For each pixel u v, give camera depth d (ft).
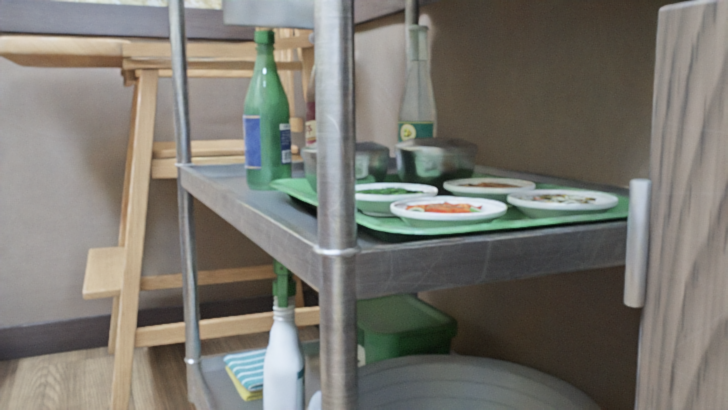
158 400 4.770
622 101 2.598
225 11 3.641
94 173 5.656
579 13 2.787
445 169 2.601
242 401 3.267
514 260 1.537
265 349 3.728
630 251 0.840
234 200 2.203
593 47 2.725
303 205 2.511
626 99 2.578
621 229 1.654
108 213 5.745
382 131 4.706
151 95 4.203
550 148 3.018
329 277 1.359
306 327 6.275
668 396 0.820
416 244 1.443
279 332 2.955
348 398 1.402
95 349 5.790
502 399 2.697
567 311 2.983
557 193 2.114
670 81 0.786
